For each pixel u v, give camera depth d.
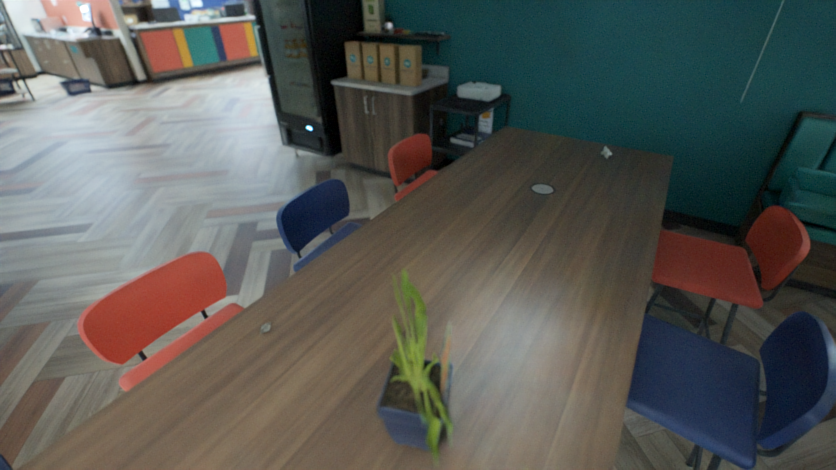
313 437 0.704
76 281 2.489
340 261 1.161
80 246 2.832
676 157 2.850
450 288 1.055
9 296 2.364
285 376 0.817
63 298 2.350
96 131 5.170
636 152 1.906
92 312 1.029
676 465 1.507
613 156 1.861
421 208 1.432
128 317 1.113
